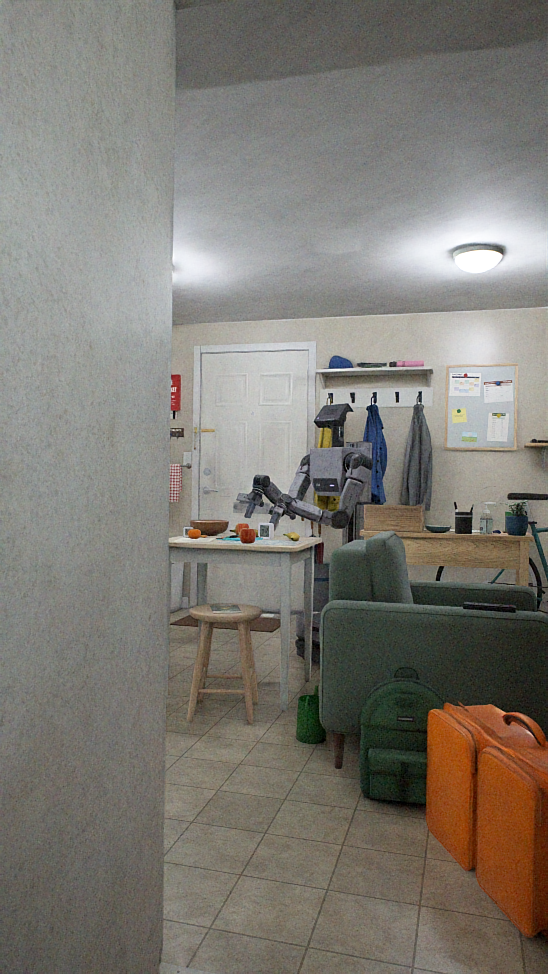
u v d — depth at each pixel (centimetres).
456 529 325.8
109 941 119.3
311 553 360.8
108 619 116.8
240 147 267.5
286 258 398.9
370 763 221.1
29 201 92.5
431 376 518.4
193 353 567.6
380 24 163.9
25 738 93.9
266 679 366.1
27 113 91.7
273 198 315.0
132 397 124.2
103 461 114.0
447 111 239.3
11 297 89.1
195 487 566.3
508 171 284.1
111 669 118.2
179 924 162.7
